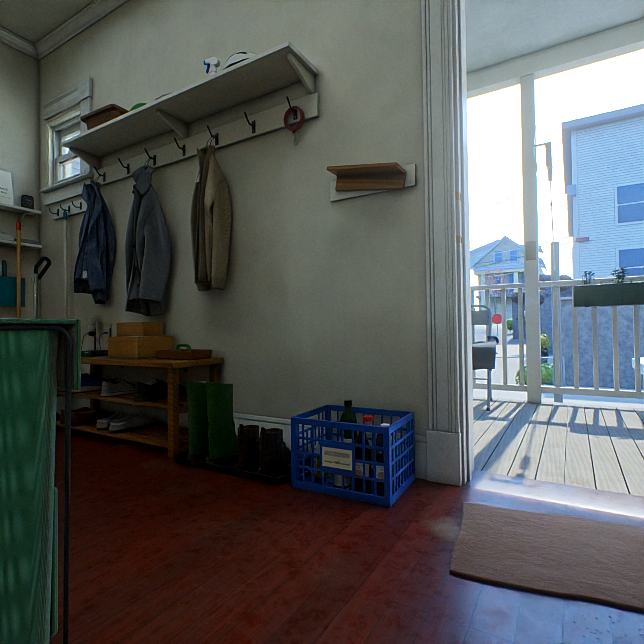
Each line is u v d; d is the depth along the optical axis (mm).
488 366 2978
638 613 879
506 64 3382
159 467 1859
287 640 817
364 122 1833
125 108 2715
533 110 3288
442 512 1370
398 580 1005
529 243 3294
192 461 1863
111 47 2799
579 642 801
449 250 1620
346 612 895
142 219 2397
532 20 2938
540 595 942
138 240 2376
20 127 3166
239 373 2194
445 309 1630
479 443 2169
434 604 917
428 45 1670
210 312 2306
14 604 488
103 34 2847
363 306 1829
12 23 2993
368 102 1824
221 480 1688
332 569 1055
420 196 1701
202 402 1915
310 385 1967
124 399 2203
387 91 1779
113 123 2387
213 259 2107
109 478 1729
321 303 1939
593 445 2106
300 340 1998
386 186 1742
